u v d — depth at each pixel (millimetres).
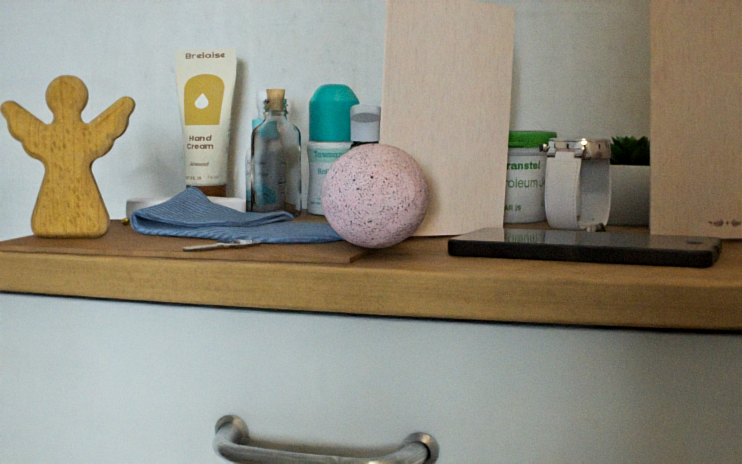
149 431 607
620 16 819
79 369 618
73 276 598
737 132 630
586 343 522
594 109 834
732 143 630
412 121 652
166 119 954
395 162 571
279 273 557
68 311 616
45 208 649
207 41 933
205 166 870
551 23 837
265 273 560
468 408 545
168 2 942
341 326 562
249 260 577
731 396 501
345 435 568
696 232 635
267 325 576
